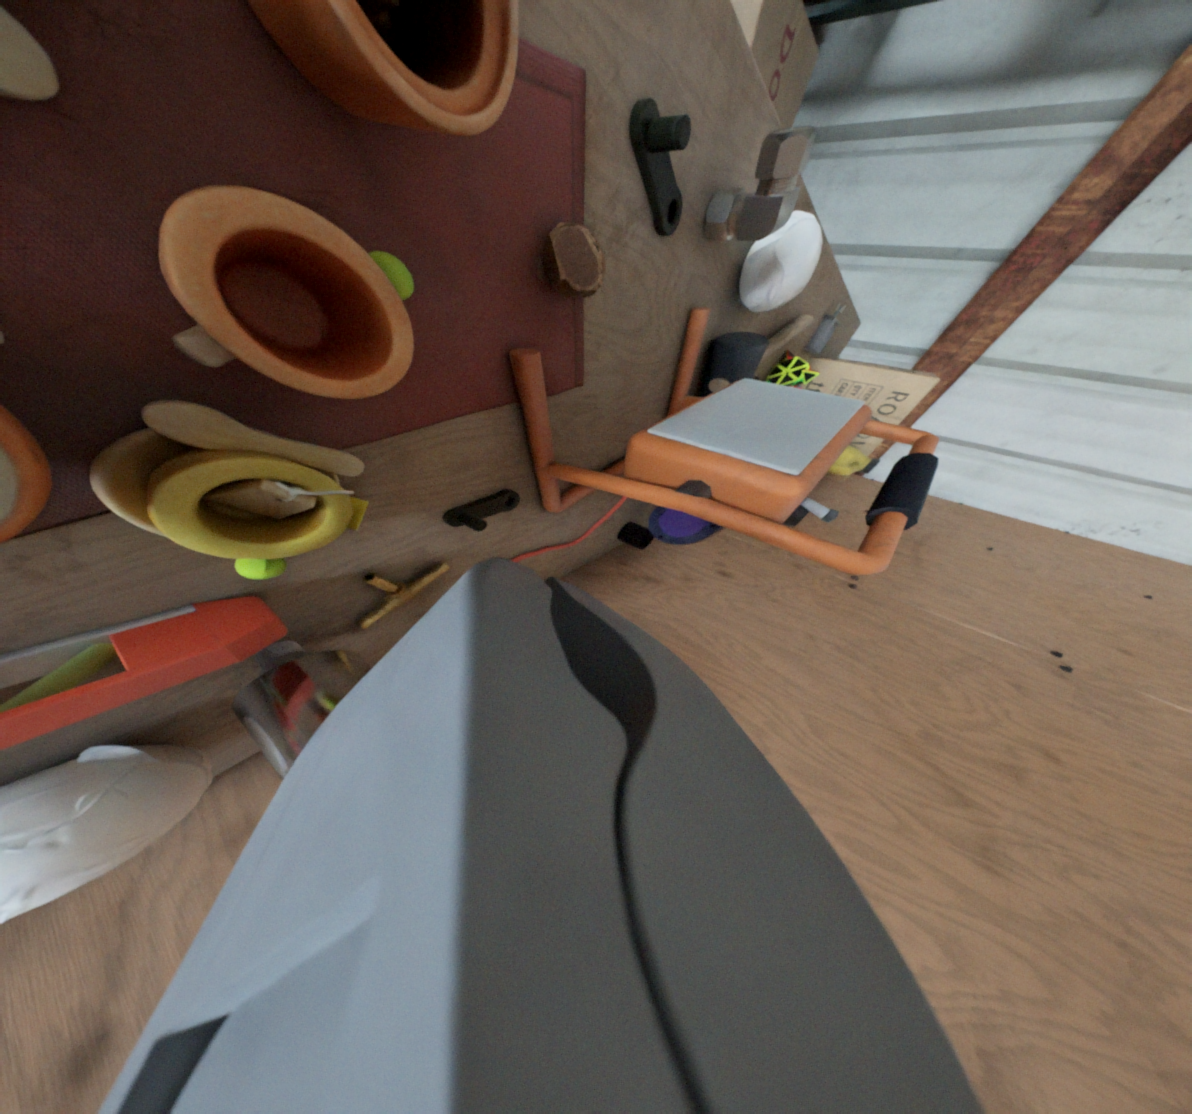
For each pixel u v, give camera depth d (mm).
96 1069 147
